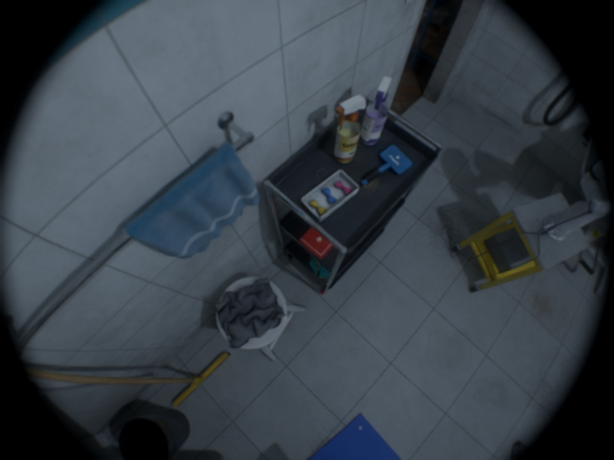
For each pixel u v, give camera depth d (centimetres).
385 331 147.1
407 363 140.9
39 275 45.4
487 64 169.0
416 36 210.9
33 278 44.5
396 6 73.1
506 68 160.9
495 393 133.3
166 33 35.9
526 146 188.8
